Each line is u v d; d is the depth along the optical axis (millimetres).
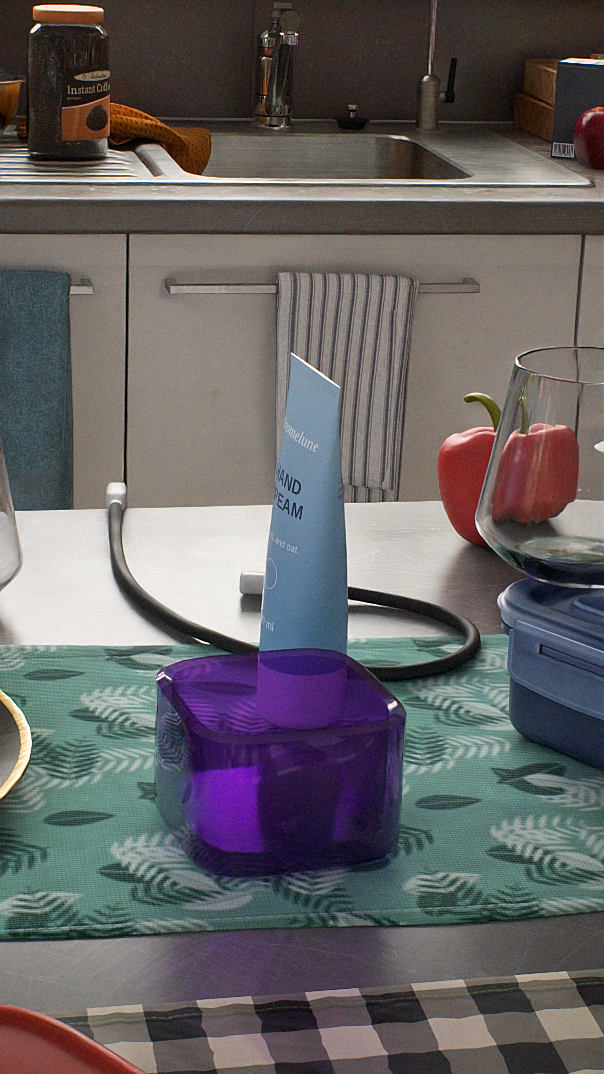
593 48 2919
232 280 2308
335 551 970
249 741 986
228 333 2326
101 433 2333
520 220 2324
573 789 950
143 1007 762
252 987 780
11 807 911
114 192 2270
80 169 2427
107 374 2314
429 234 2314
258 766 960
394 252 2334
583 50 2917
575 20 2902
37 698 1025
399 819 914
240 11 2811
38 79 2459
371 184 2370
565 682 951
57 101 2454
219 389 2344
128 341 2308
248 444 2370
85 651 1085
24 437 2258
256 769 957
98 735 986
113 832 892
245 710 1021
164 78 2819
